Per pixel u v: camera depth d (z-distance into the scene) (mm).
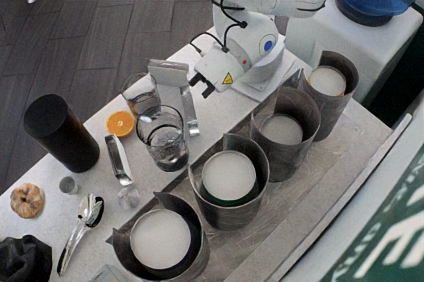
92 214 703
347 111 836
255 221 708
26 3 2333
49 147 615
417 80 1228
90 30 2161
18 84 1964
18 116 1856
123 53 2062
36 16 2252
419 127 508
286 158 619
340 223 520
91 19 2212
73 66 2020
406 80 1275
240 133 800
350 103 847
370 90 955
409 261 109
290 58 890
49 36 2149
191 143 792
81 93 1926
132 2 2281
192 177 594
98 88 1942
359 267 165
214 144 742
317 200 733
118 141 736
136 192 706
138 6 2260
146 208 692
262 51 569
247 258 677
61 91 1934
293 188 741
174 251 521
